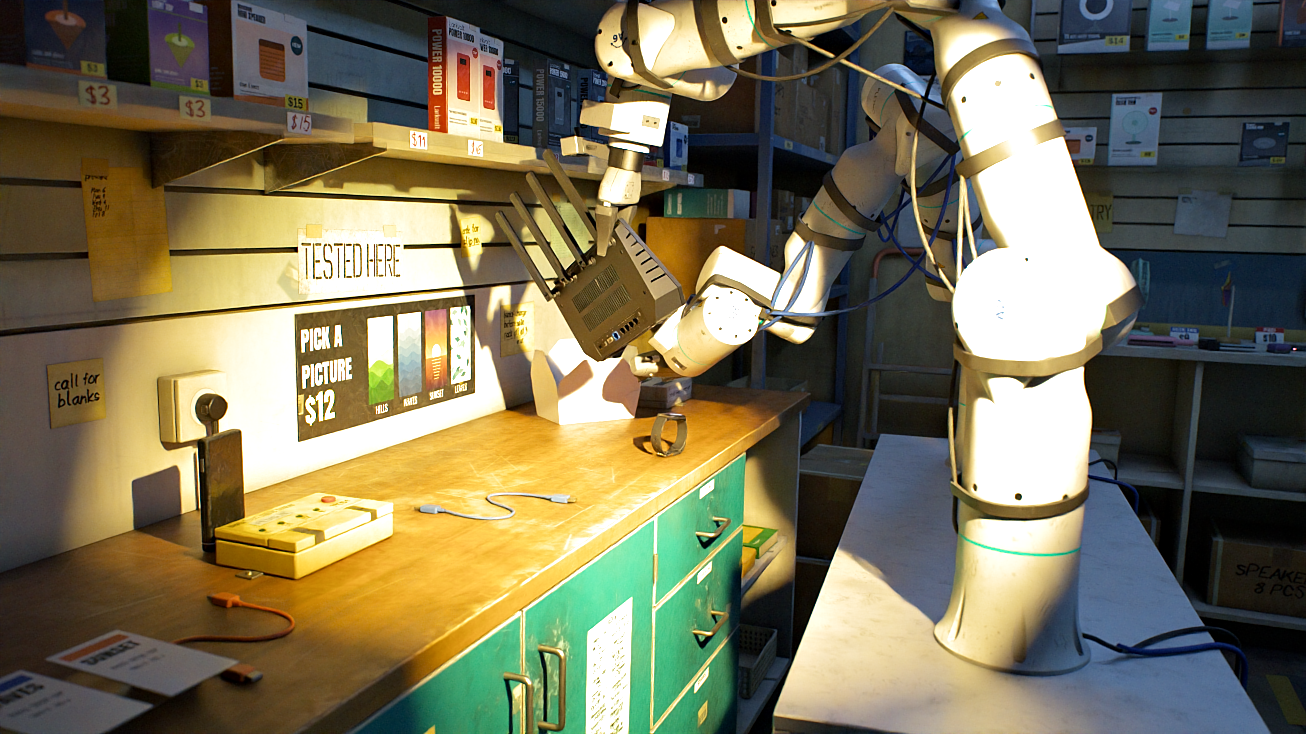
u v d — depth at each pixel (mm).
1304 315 3082
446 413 1960
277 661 919
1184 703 953
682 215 2653
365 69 1652
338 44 1586
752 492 2535
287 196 1522
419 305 1846
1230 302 3007
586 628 1309
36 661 907
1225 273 3148
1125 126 3002
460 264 1959
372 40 1664
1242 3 2873
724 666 1927
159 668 831
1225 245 3135
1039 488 1001
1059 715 926
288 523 1185
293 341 1547
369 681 884
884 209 3529
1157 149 2973
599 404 2057
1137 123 2988
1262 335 3040
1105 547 1425
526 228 2194
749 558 2232
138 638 888
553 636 1219
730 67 1316
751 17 1198
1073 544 1022
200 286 1362
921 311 3524
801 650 1061
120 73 997
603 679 1373
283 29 1180
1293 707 2527
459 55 1490
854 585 1257
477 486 1541
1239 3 2876
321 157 1416
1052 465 998
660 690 1594
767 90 2477
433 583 1126
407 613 1039
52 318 1160
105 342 1236
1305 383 3101
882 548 1404
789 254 1692
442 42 1459
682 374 1788
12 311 1114
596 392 2046
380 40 1683
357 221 1661
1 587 1084
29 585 1092
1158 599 1225
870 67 3489
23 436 1143
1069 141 3074
